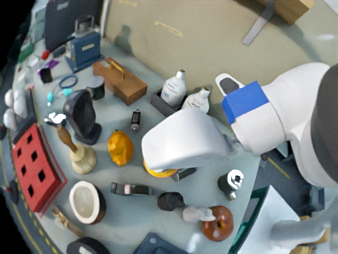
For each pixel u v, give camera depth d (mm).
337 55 188
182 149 110
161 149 116
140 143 350
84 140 255
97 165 256
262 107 138
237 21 288
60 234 92
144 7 348
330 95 50
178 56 451
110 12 403
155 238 221
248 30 293
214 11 292
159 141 119
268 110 135
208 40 366
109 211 214
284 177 1819
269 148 153
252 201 1319
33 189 88
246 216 1179
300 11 109
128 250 179
